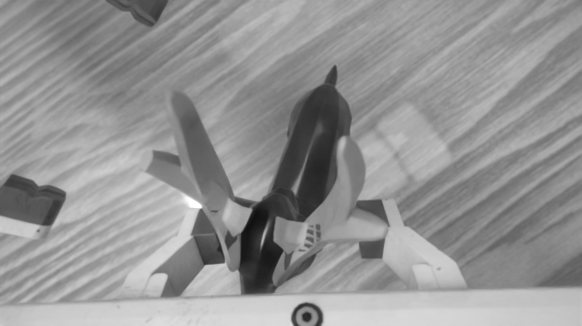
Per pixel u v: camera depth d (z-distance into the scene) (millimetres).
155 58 428
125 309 91
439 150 410
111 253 420
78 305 93
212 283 414
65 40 433
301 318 83
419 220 408
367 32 419
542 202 404
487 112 410
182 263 121
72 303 94
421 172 410
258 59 423
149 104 426
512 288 88
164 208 420
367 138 414
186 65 426
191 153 87
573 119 406
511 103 410
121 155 424
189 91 425
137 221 420
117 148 425
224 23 426
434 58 415
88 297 419
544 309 81
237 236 115
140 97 426
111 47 430
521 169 406
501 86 411
